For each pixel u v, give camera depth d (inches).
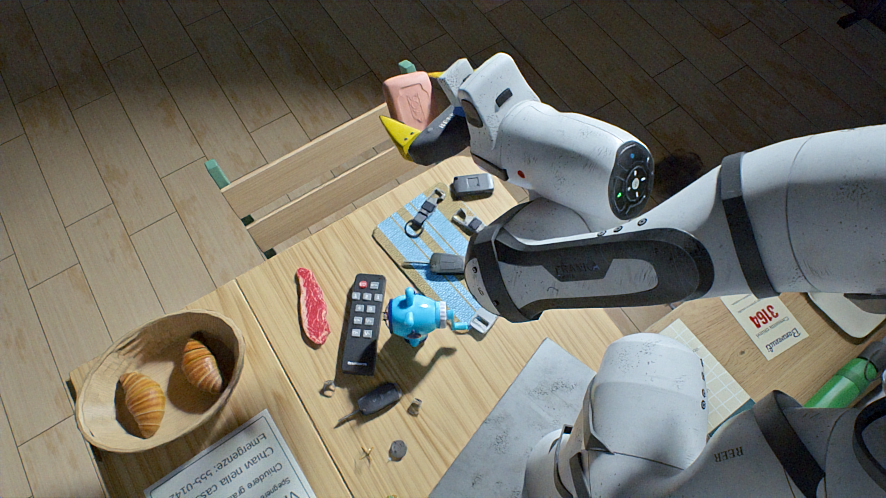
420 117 28.24
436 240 39.50
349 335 36.12
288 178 41.44
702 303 44.90
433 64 83.19
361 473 33.56
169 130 79.11
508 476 33.03
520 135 21.67
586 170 19.58
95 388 33.66
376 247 39.50
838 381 40.61
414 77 28.18
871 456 12.52
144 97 81.50
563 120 20.84
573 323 37.16
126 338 34.27
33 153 77.92
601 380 21.46
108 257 71.40
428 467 33.66
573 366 35.56
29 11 88.68
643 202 20.56
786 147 15.04
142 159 77.23
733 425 16.54
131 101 81.24
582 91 80.86
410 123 28.16
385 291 38.18
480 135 22.58
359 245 39.57
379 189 74.83
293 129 78.88
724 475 15.80
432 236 39.63
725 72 81.92
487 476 33.05
